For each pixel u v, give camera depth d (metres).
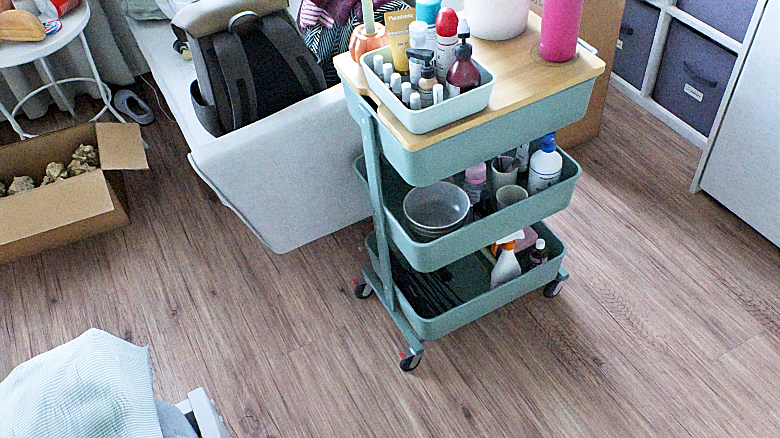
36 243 2.097
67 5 2.117
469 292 1.753
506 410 1.637
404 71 1.246
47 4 2.085
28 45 2.033
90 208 1.978
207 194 2.258
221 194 1.519
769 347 1.701
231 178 1.491
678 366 1.683
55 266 2.085
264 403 1.702
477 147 1.256
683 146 2.237
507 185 1.533
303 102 1.521
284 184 1.581
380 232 1.525
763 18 1.619
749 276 1.855
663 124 2.321
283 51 1.502
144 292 1.984
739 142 1.833
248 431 1.653
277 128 1.479
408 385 1.705
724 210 2.028
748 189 1.871
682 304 1.809
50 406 0.983
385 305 1.761
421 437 1.607
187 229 2.151
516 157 1.604
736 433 1.556
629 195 2.102
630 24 2.306
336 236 2.079
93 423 0.974
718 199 1.989
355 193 1.727
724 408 1.599
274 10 1.518
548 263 1.667
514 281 1.642
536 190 1.527
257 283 1.974
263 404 1.700
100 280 2.030
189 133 1.840
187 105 1.904
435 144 1.184
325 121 1.512
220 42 1.463
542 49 1.291
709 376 1.659
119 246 2.122
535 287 1.736
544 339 1.767
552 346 1.750
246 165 1.486
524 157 1.582
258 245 2.079
